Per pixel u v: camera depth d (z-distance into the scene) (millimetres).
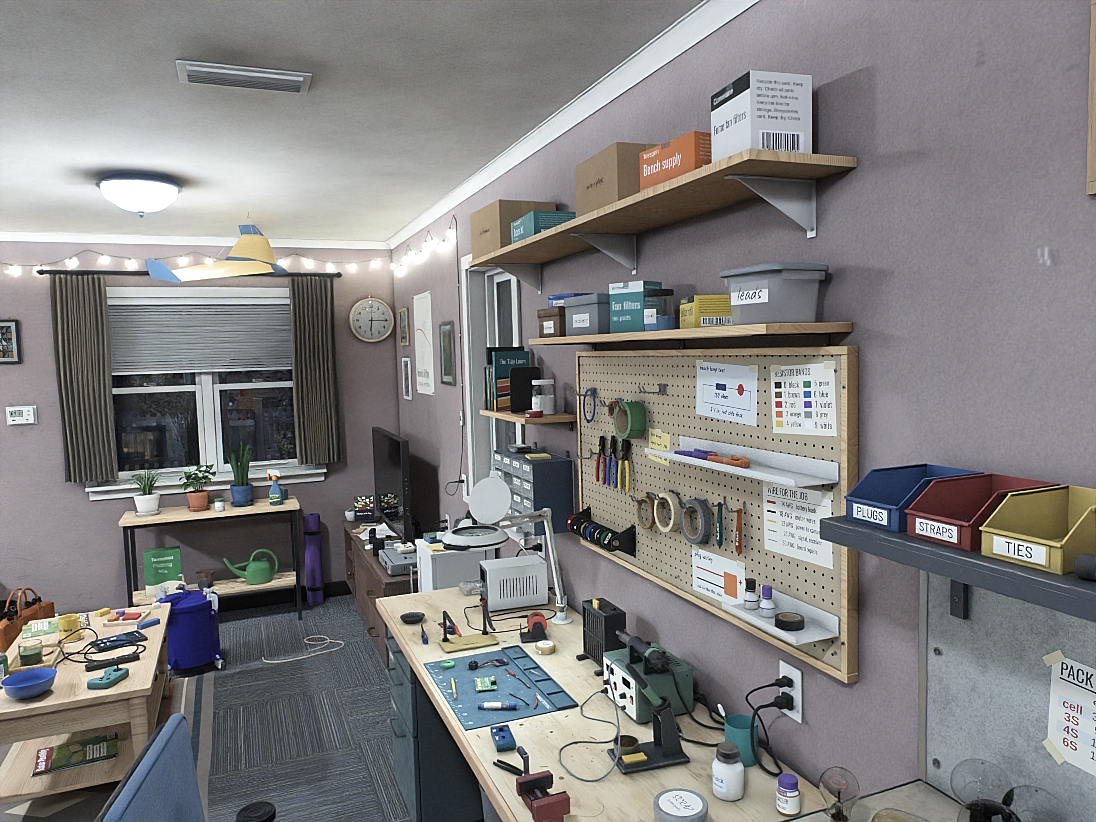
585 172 1991
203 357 5082
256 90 2283
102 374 4740
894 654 1420
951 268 1264
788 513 1635
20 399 4678
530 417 2606
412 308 4955
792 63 1584
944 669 1309
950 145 1253
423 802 2616
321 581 5260
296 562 4941
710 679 1991
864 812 1276
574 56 2087
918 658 1370
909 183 1332
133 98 2322
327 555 5415
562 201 2688
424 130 2741
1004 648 1203
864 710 1497
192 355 5049
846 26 1444
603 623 2188
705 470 1916
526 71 2189
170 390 5060
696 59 1898
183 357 5024
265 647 4519
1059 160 1092
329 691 3903
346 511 5270
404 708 2701
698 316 1660
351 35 1909
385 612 2787
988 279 1204
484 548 2020
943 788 1324
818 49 1514
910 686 1390
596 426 2479
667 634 2182
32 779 2904
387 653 3841
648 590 2270
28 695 2793
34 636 3466
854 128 1440
